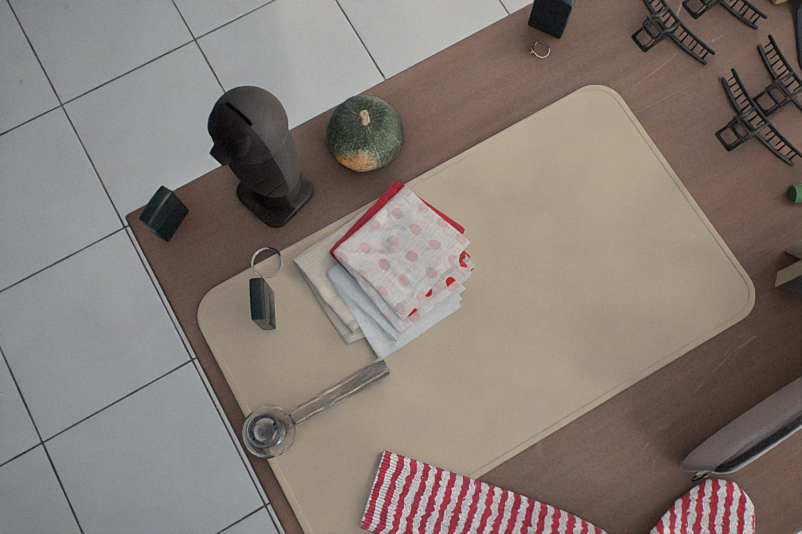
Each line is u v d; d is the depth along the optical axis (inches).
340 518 25.96
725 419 26.80
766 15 29.86
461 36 62.83
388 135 27.59
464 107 29.77
